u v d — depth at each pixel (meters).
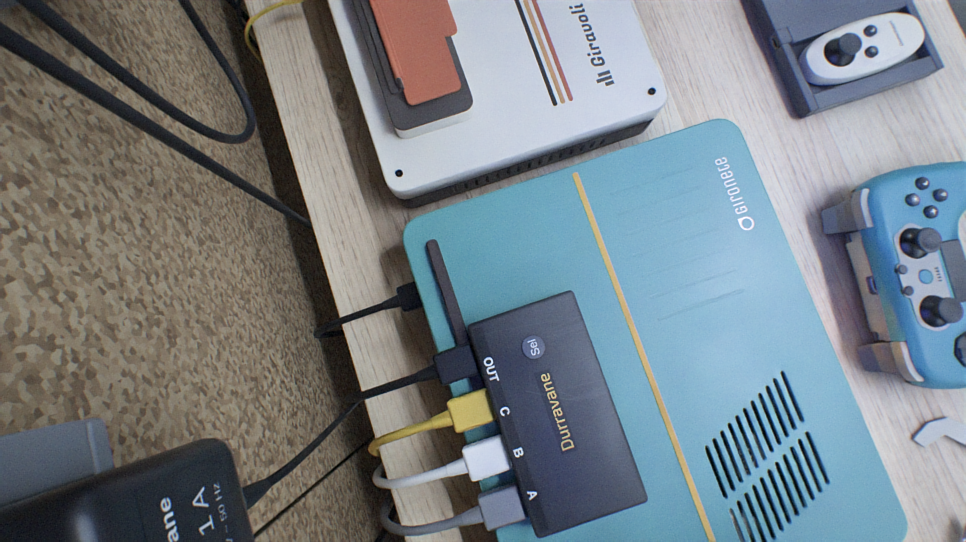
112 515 0.091
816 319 0.329
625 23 0.365
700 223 0.338
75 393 0.184
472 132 0.354
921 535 0.364
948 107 0.406
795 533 0.312
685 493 0.315
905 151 0.402
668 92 0.409
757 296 0.331
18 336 0.170
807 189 0.398
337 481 0.396
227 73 0.322
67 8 0.257
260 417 0.310
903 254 0.347
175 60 0.359
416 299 0.354
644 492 0.291
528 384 0.300
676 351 0.327
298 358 0.399
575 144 0.371
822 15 0.400
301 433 0.360
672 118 0.406
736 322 0.329
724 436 0.322
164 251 0.268
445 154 0.352
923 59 0.395
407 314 0.386
